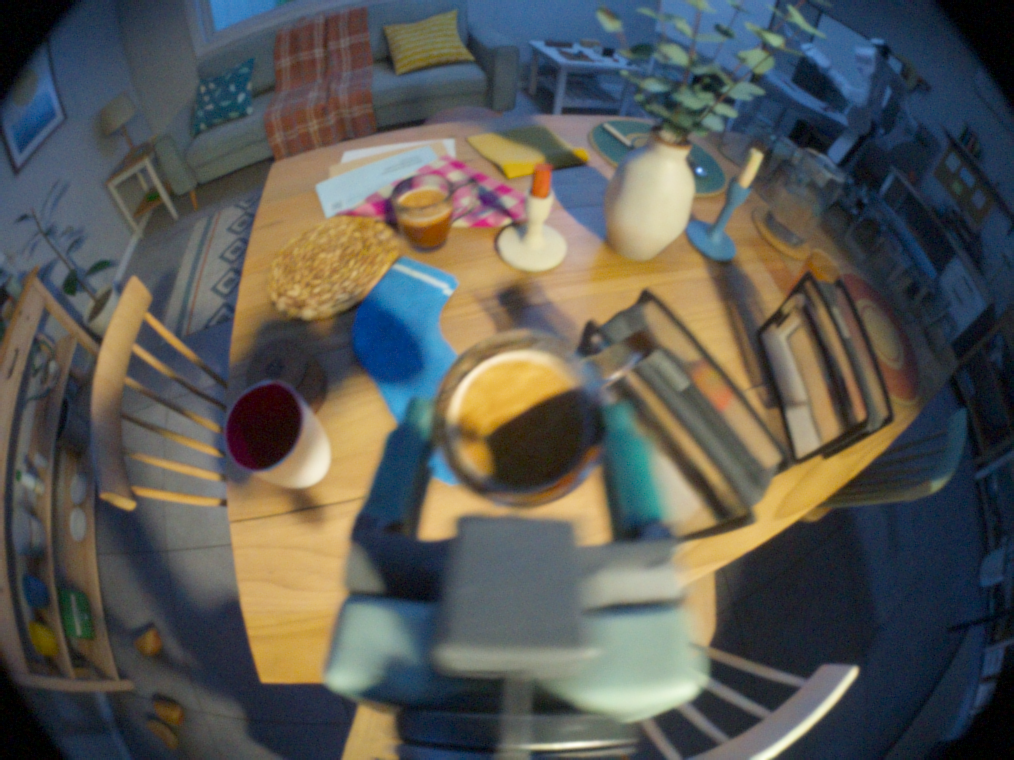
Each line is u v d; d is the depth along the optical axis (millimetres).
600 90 2227
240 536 331
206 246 1552
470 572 75
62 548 704
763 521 365
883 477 577
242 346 435
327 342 443
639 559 99
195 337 1303
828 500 670
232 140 1444
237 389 407
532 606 69
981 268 1052
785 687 794
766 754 192
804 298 375
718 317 494
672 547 102
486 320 467
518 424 193
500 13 1847
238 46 1271
